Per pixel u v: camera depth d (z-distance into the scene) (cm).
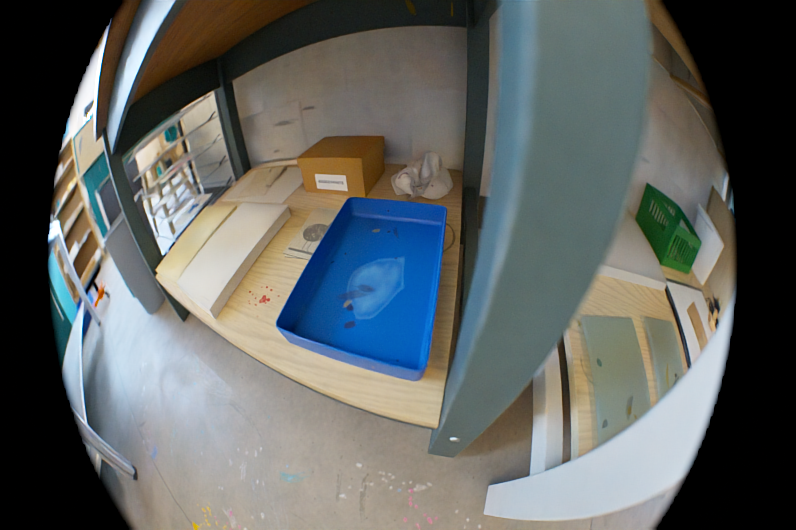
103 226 39.5
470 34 39.2
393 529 27.2
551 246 7.5
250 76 64.6
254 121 76.5
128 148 27.2
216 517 21.5
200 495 23.7
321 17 44.5
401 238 46.0
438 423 24.3
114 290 70.8
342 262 42.7
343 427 41.5
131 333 51.1
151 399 35.9
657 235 32.6
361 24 44.8
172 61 25.4
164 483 19.9
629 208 50.8
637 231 37.3
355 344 31.8
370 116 67.4
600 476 7.3
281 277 41.8
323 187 60.4
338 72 60.2
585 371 22.5
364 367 28.6
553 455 18.1
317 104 68.3
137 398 33.4
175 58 25.4
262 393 45.6
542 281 8.5
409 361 29.7
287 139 78.7
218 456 32.7
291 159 83.8
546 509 11.9
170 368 45.6
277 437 38.9
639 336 22.2
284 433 39.8
